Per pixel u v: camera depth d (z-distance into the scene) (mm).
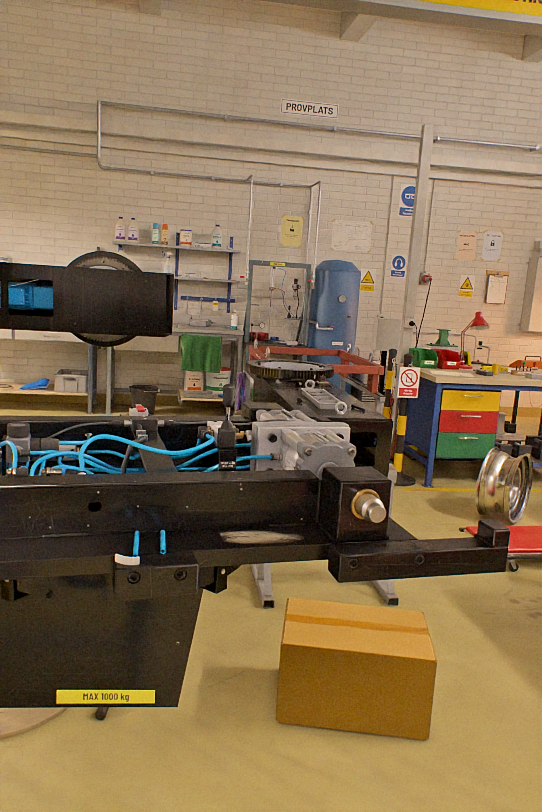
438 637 2785
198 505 1161
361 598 3081
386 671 2114
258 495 1188
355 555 1106
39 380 6674
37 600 1224
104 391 7120
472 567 1173
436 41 6993
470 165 7165
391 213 7255
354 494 1141
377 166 7136
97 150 6474
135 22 6505
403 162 7076
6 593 1180
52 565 1024
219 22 6624
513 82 7202
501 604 3118
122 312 4026
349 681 2132
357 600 3059
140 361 7121
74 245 6794
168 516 1150
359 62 6907
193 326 6847
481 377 4840
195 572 1033
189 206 6902
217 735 2111
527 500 4375
